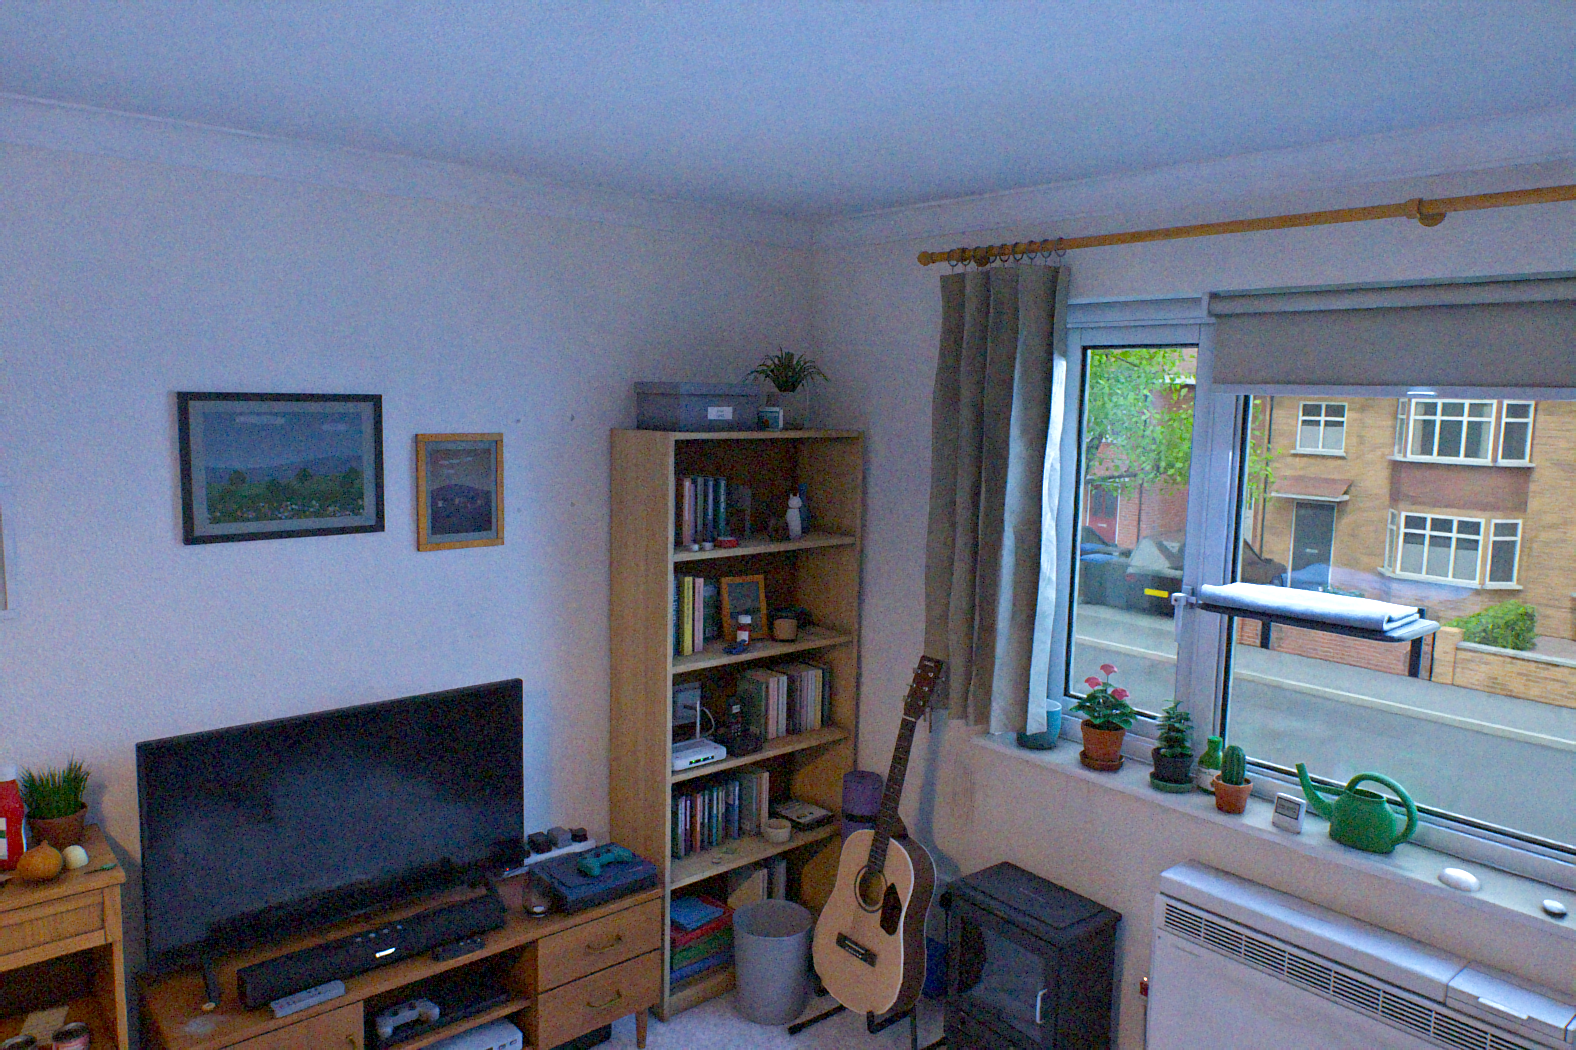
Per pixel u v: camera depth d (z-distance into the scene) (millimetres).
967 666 3087
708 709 3537
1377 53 1718
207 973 2418
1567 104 1985
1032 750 3059
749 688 3447
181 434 2457
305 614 2697
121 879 2179
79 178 2299
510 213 2938
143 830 2337
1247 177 2510
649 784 3151
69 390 2327
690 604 3191
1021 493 2902
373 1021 2602
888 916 2985
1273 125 2181
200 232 2458
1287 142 2322
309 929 2594
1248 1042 2469
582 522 3185
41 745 2362
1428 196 2241
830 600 3593
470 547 2943
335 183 2628
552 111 2193
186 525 2484
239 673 2611
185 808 2386
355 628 2782
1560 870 2260
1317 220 2308
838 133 2328
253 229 2528
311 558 2692
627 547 3160
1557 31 1600
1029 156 2512
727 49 1768
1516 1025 2075
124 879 2182
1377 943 2313
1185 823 2746
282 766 2512
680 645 3206
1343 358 2436
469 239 2870
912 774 3455
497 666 3055
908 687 3444
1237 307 2574
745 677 3460
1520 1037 2066
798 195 3078
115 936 2190
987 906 2864
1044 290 2857
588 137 2416
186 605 2520
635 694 3178
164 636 2496
